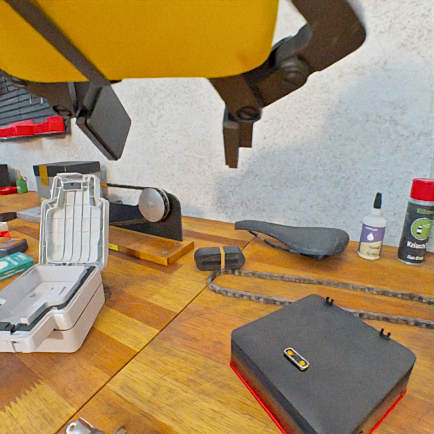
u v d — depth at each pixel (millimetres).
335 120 564
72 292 287
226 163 137
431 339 275
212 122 713
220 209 770
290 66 80
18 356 258
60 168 779
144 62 70
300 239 491
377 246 475
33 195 1147
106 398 217
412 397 211
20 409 204
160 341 294
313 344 230
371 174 554
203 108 715
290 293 390
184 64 70
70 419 199
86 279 318
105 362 258
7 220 748
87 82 113
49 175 814
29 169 1282
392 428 187
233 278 439
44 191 853
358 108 533
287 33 561
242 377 236
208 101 702
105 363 257
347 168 577
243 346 232
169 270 467
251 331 252
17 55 70
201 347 285
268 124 642
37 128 974
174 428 193
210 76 74
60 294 314
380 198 465
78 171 821
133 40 62
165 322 328
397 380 184
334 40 70
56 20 57
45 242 378
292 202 662
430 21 436
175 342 293
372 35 483
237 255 461
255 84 90
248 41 61
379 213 467
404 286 387
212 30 58
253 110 97
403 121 497
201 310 354
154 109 794
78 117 114
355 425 154
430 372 234
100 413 203
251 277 441
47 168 810
